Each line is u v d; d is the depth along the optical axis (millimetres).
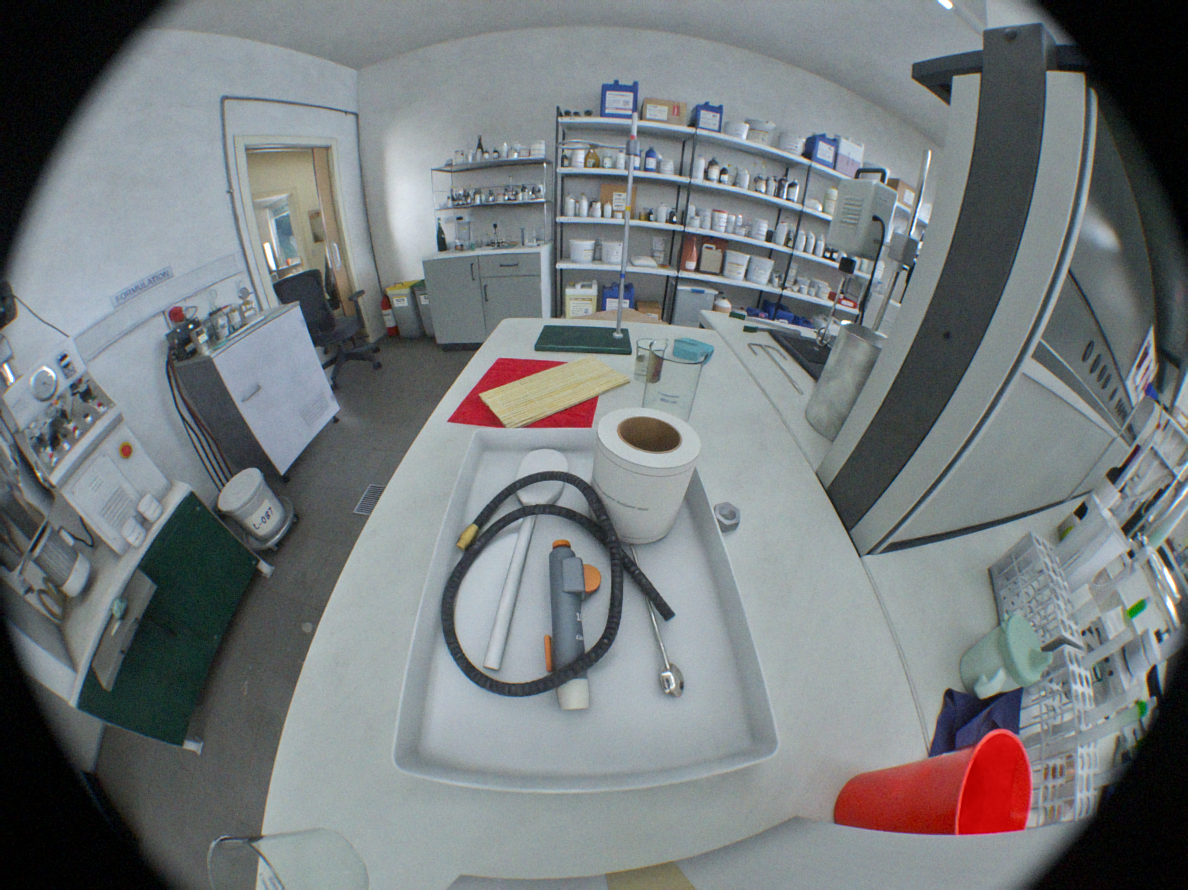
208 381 867
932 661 182
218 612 615
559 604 236
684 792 143
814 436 477
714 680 210
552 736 175
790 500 368
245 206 983
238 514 844
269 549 1045
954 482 220
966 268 146
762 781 141
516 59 1481
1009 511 289
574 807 135
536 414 462
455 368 2438
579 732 179
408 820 105
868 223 456
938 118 952
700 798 138
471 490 350
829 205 1931
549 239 2655
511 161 1968
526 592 267
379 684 184
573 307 2770
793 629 241
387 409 1973
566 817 128
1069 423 151
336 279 2205
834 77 1241
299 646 770
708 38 1279
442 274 2180
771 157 1930
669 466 248
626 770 156
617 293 2662
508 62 1494
